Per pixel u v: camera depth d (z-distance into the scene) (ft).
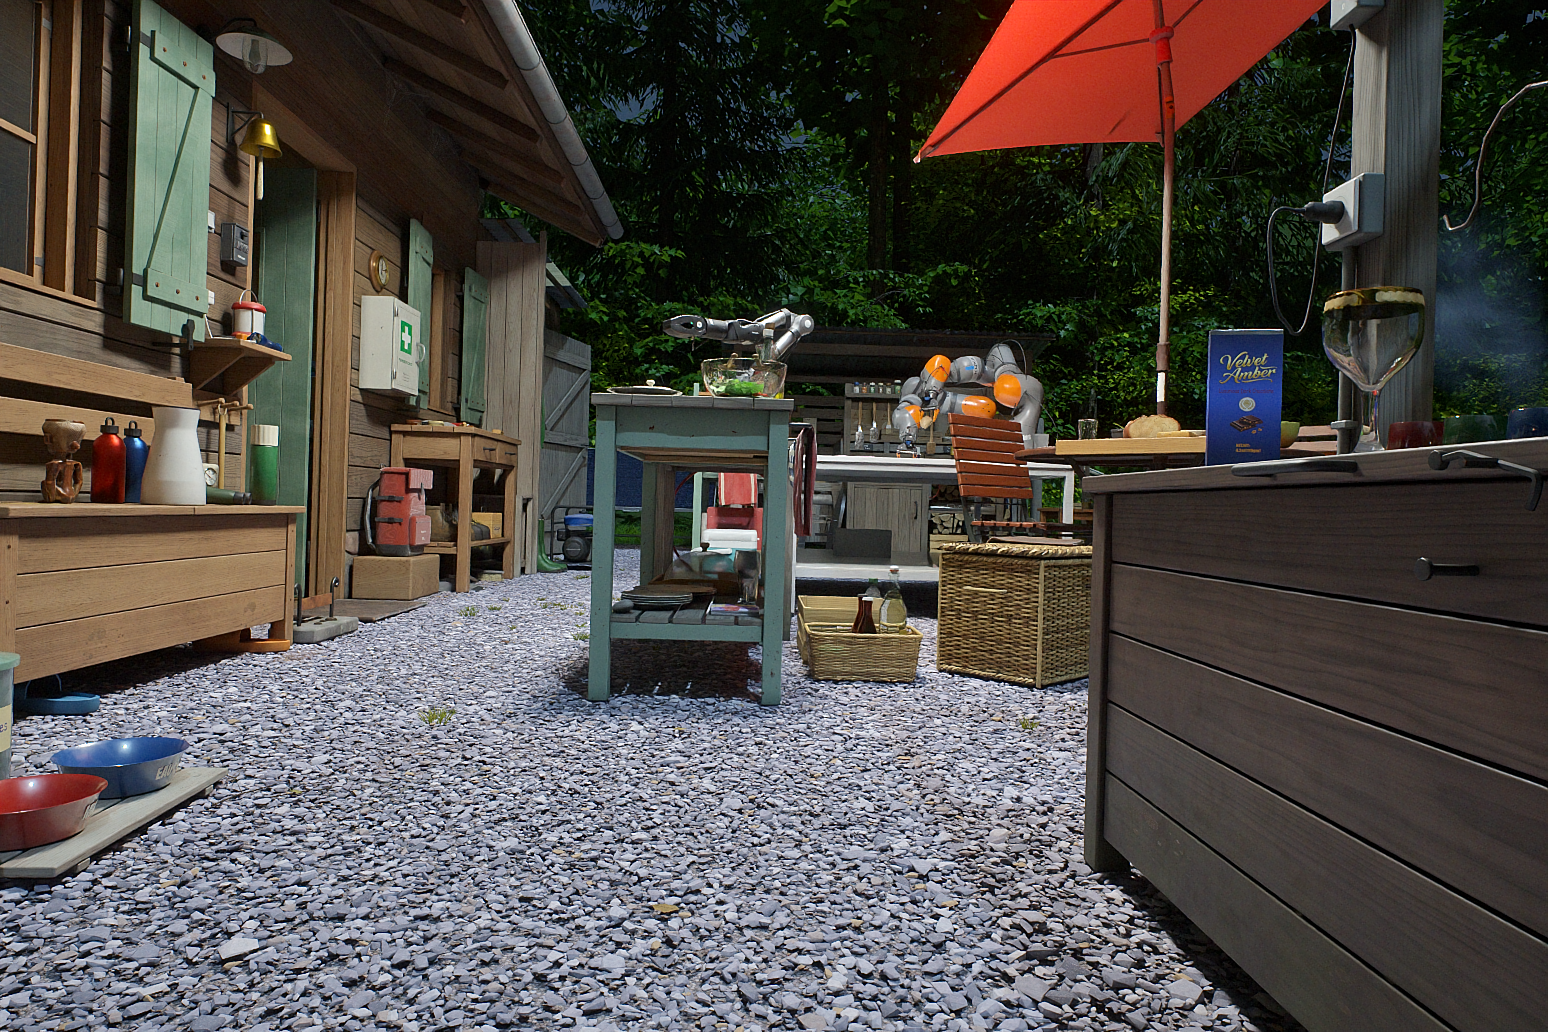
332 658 9.505
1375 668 2.448
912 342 32.173
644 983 3.201
